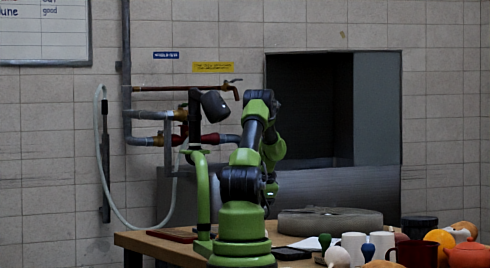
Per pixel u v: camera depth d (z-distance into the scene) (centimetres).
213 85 512.0
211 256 235.1
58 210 481.4
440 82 569.4
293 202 468.4
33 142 475.3
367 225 307.2
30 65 473.4
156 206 501.9
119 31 490.6
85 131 485.3
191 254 280.2
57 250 481.9
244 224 231.5
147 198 499.6
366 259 248.0
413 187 564.5
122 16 485.1
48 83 477.2
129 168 495.1
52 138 478.9
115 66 489.9
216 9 511.2
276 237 307.3
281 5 526.3
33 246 477.1
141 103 496.5
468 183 579.8
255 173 232.4
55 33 476.6
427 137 567.2
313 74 529.6
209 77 510.9
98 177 488.9
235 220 231.6
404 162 561.4
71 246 484.7
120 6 490.3
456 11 572.1
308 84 528.6
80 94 483.7
